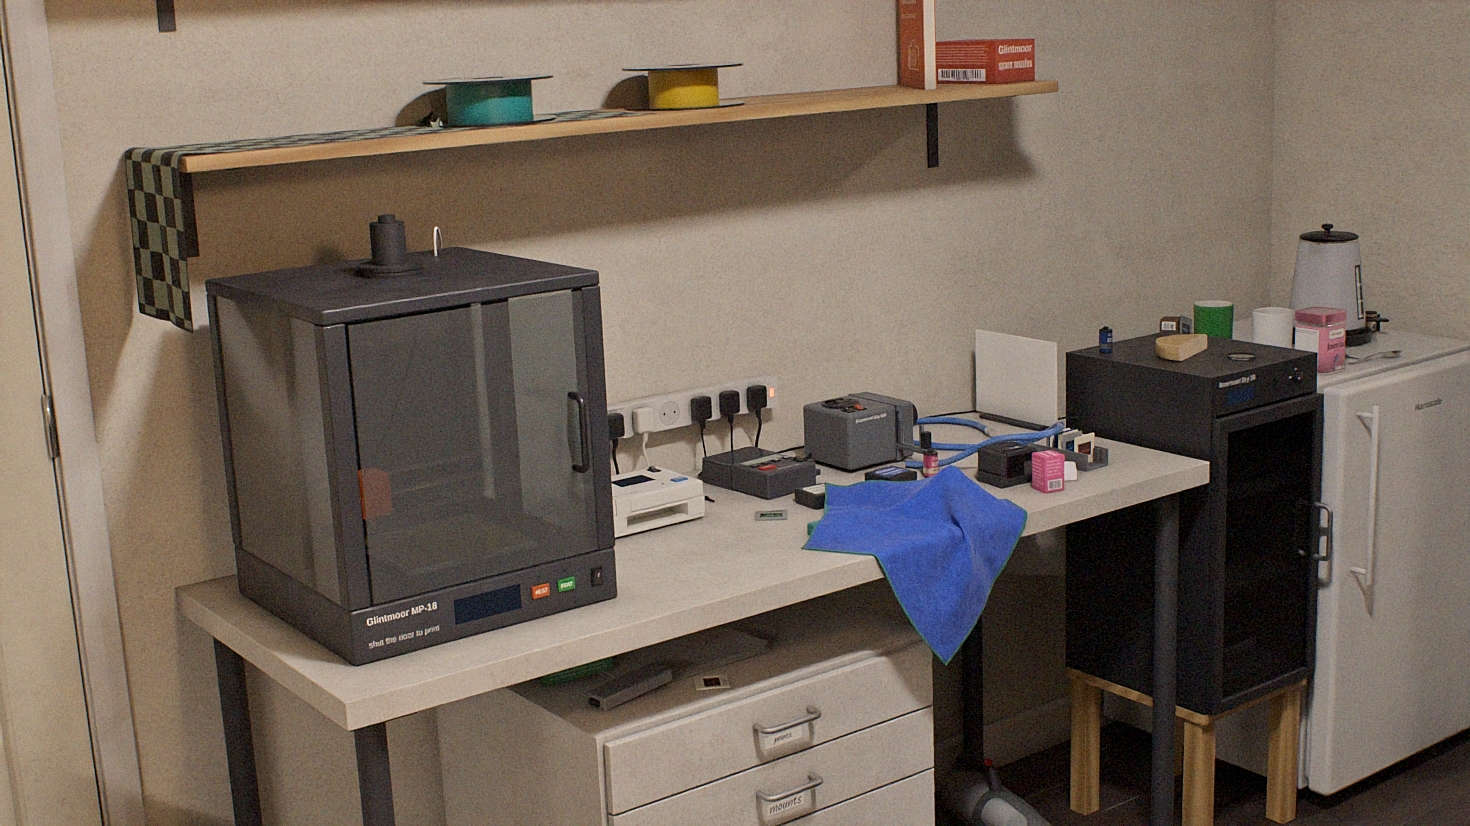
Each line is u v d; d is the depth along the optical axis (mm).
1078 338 3705
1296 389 3218
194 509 2637
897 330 3404
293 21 2609
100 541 2546
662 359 3093
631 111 2828
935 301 3450
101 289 2505
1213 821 3457
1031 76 3237
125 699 2604
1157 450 3195
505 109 2630
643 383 3078
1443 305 3708
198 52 2533
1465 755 3688
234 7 2553
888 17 3271
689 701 2595
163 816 2682
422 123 2684
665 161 3033
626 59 2955
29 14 2375
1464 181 3621
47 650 2540
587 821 2542
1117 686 3373
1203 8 3777
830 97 2973
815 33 3178
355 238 2721
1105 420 3285
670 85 2828
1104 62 3624
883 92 3056
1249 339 3739
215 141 2568
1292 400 3201
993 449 2986
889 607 3506
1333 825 3413
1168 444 3172
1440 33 3608
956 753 3664
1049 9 3509
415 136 2483
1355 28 3765
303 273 2497
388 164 2734
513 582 2395
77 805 2601
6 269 2425
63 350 2473
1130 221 3744
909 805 2842
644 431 3025
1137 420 3222
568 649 2343
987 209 3494
